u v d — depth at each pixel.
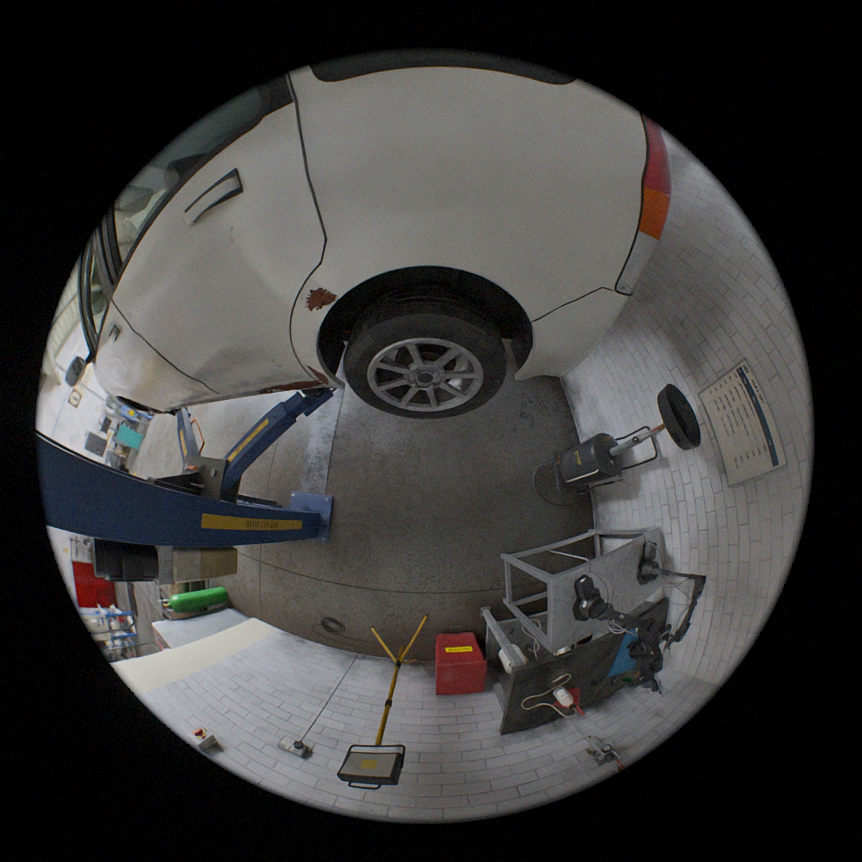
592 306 0.333
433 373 0.678
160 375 0.400
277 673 0.578
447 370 0.670
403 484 1.773
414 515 1.661
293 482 1.785
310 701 0.440
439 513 1.663
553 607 0.659
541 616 1.073
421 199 0.183
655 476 0.883
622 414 1.254
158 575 0.229
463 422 2.003
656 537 0.703
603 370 1.443
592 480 1.263
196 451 0.729
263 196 0.114
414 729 0.365
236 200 0.096
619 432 1.297
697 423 0.494
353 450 1.913
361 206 0.185
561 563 1.401
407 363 0.652
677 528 0.602
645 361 0.934
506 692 0.614
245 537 0.769
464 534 1.582
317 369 0.576
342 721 0.352
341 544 1.556
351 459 1.876
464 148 0.097
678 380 0.661
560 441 1.888
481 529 1.592
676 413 0.612
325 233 0.219
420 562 1.497
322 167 0.106
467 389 0.751
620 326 1.113
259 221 0.153
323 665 0.847
